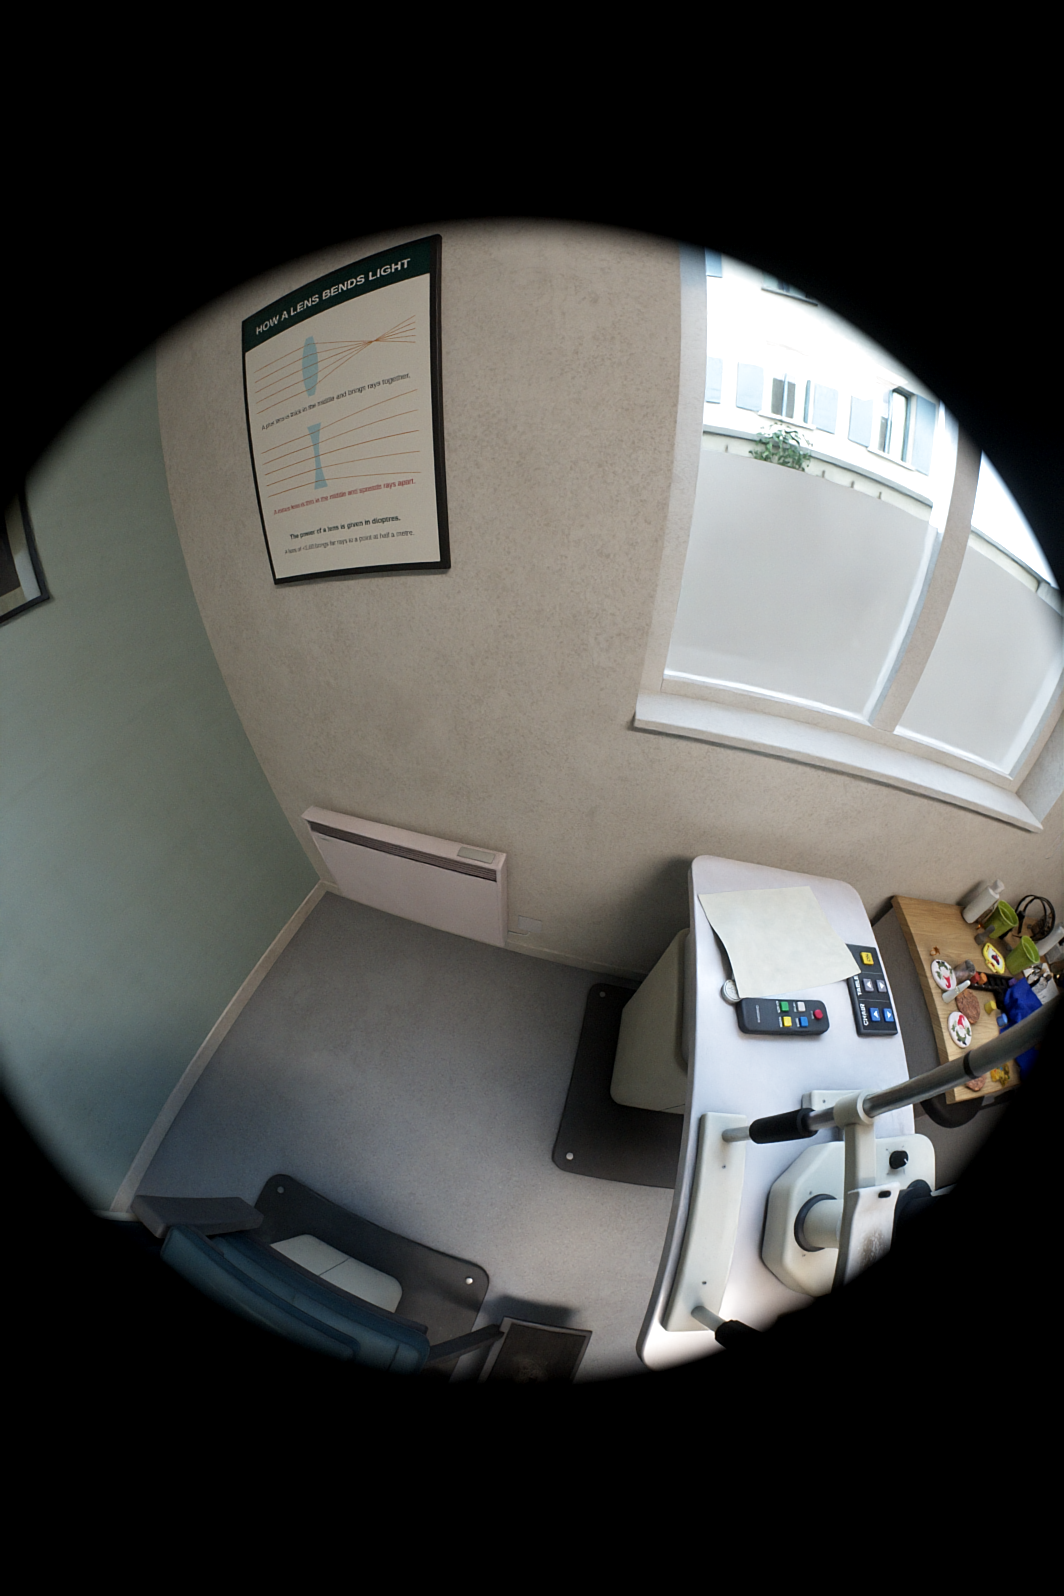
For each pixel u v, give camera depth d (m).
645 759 0.711
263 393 0.380
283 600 0.700
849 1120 0.159
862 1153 0.132
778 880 0.651
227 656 0.858
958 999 0.427
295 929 1.419
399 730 0.854
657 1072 0.650
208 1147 0.725
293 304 0.249
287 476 0.496
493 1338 0.342
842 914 0.573
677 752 0.678
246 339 0.291
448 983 1.292
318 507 0.531
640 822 0.817
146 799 0.751
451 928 1.265
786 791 0.648
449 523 0.525
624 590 0.525
